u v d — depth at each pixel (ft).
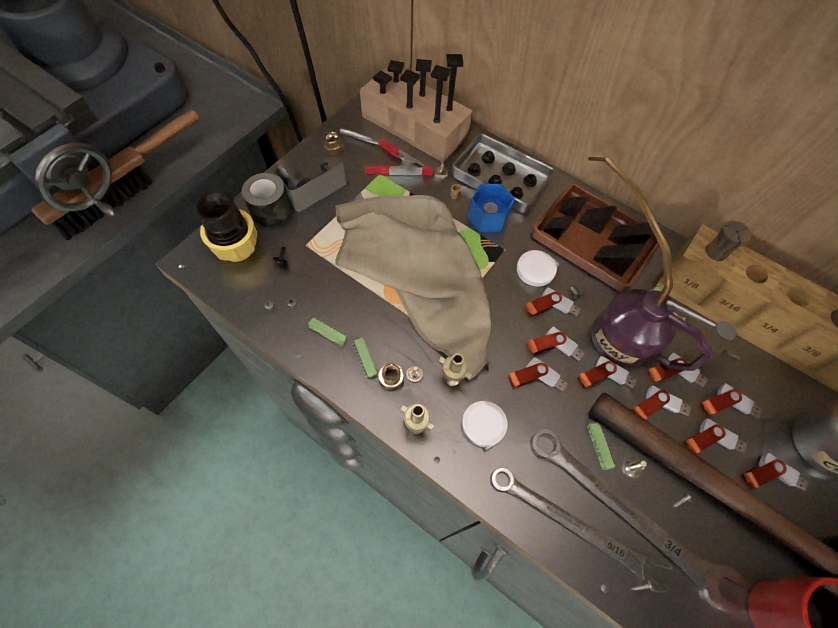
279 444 4.696
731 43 1.597
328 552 4.291
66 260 2.802
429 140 2.352
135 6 3.857
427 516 3.017
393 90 2.399
